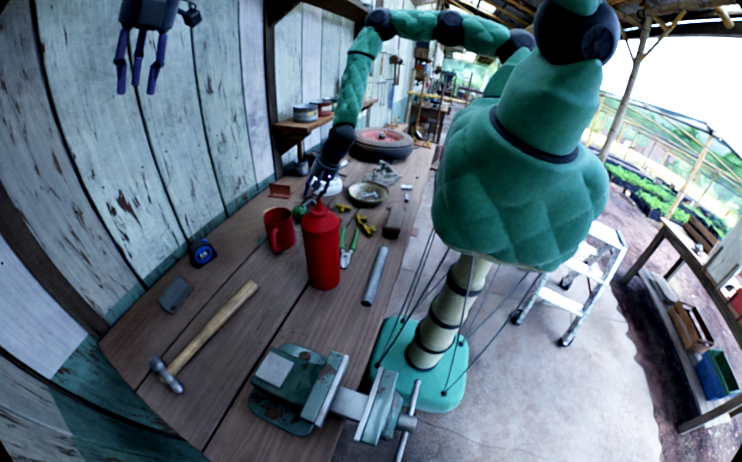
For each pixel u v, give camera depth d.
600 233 1.084
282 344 0.448
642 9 1.105
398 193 0.975
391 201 0.920
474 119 0.367
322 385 0.290
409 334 1.191
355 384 0.400
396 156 1.161
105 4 0.188
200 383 0.348
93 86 0.249
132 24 0.156
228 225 0.730
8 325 0.132
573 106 0.220
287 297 0.543
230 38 0.528
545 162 0.288
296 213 0.732
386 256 0.682
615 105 5.561
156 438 0.443
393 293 1.622
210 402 0.326
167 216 0.532
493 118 0.340
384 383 0.299
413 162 1.260
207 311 0.478
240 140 0.733
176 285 0.481
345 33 1.141
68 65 0.183
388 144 1.126
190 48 0.428
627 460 0.582
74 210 0.280
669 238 1.255
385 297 0.570
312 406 0.265
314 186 0.668
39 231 0.208
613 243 1.023
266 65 0.704
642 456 0.558
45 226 0.220
